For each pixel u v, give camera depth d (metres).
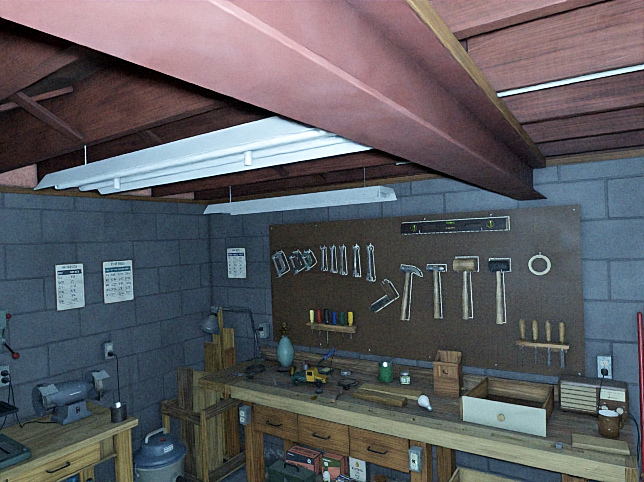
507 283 2.334
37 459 1.977
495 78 1.135
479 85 0.978
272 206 2.473
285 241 3.174
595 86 1.346
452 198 2.517
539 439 1.825
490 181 1.394
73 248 2.703
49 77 1.493
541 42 1.071
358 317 2.851
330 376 2.815
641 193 2.014
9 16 0.299
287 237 3.163
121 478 2.378
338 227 2.920
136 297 3.067
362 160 2.267
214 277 3.637
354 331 2.849
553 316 2.213
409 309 2.651
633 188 2.032
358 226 2.835
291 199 2.428
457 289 2.486
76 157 2.325
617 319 2.079
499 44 1.127
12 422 2.379
